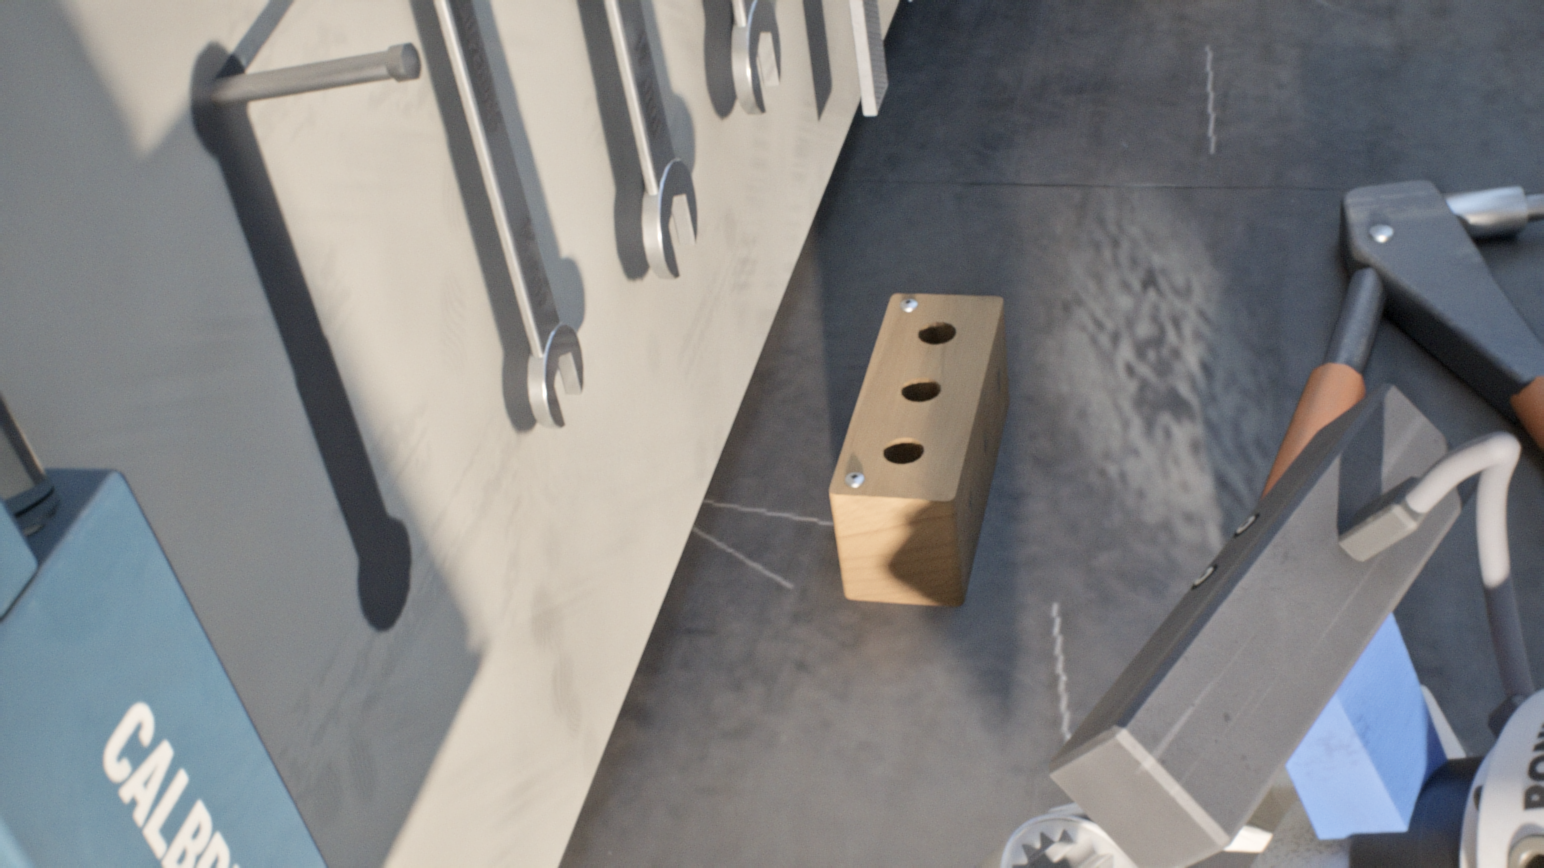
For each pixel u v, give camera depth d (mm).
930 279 844
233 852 299
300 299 392
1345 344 739
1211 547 690
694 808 627
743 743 646
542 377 493
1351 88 922
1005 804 612
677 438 637
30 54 306
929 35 1019
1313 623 378
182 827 286
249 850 303
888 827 610
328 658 411
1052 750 626
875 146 938
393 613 440
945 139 934
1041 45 995
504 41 485
